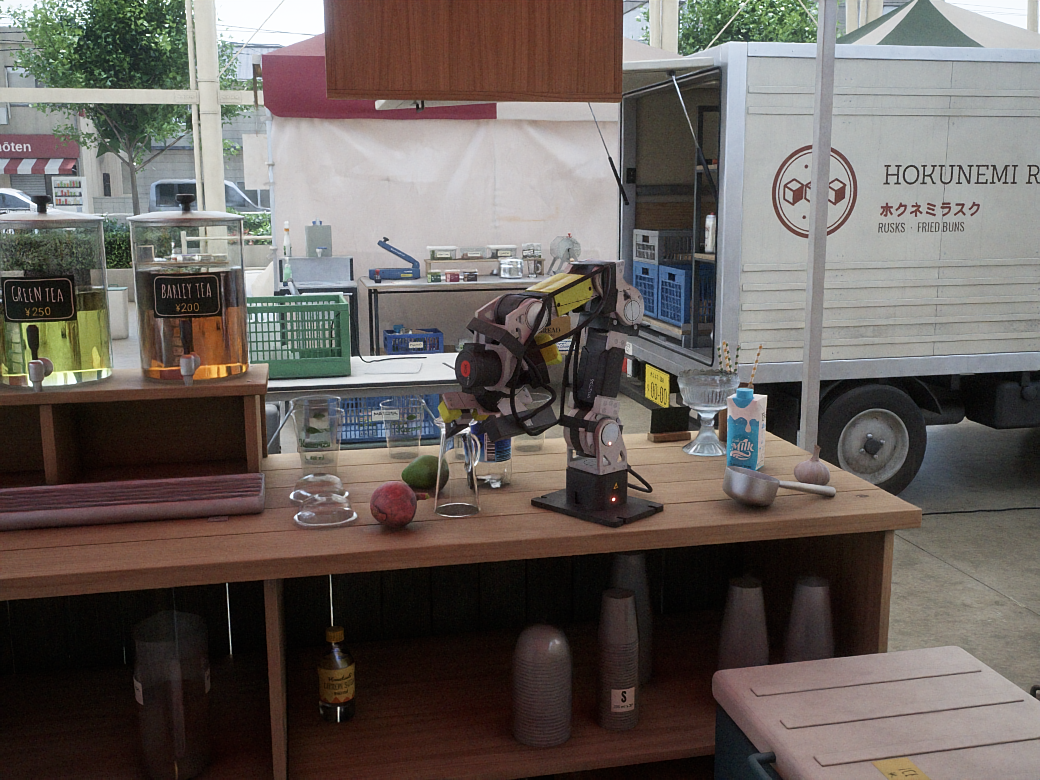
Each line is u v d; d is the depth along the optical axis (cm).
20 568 146.1
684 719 182.5
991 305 456.0
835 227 434.2
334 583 211.6
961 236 447.1
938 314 451.4
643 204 558.7
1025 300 458.7
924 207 441.2
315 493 181.6
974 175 443.4
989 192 446.3
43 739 177.1
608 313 164.8
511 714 184.6
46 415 176.3
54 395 175.1
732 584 230.6
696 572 228.1
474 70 209.4
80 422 197.4
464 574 217.0
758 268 430.0
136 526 164.1
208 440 202.9
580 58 213.4
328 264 679.3
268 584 153.1
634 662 178.0
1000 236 451.0
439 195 719.9
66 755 172.0
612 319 165.0
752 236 427.4
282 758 158.2
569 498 171.0
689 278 482.0
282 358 380.8
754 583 224.5
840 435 451.7
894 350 450.0
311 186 704.8
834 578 190.5
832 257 436.4
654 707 186.8
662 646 211.7
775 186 425.6
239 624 208.9
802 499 176.4
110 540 157.6
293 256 685.4
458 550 155.2
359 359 427.7
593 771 184.9
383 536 158.7
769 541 216.4
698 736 176.8
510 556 157.1
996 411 471.3
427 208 719.3
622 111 543.9
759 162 422.5
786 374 440.7
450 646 212.3
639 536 160.9
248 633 209.6
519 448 212.2
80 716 184.8
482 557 156.2
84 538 158.6
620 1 212.9
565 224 743.6
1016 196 449.3
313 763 169.2
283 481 189.2
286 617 210.8
